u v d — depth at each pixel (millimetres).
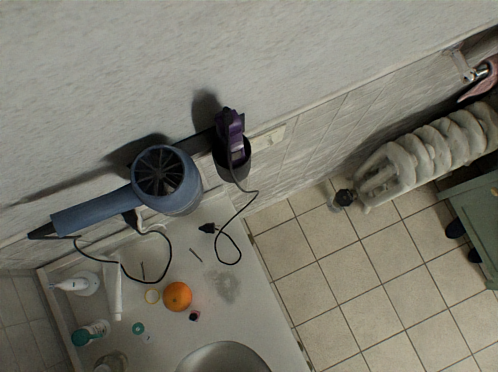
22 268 1126
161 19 416
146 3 385
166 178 650
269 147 1085
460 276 2090
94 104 509
